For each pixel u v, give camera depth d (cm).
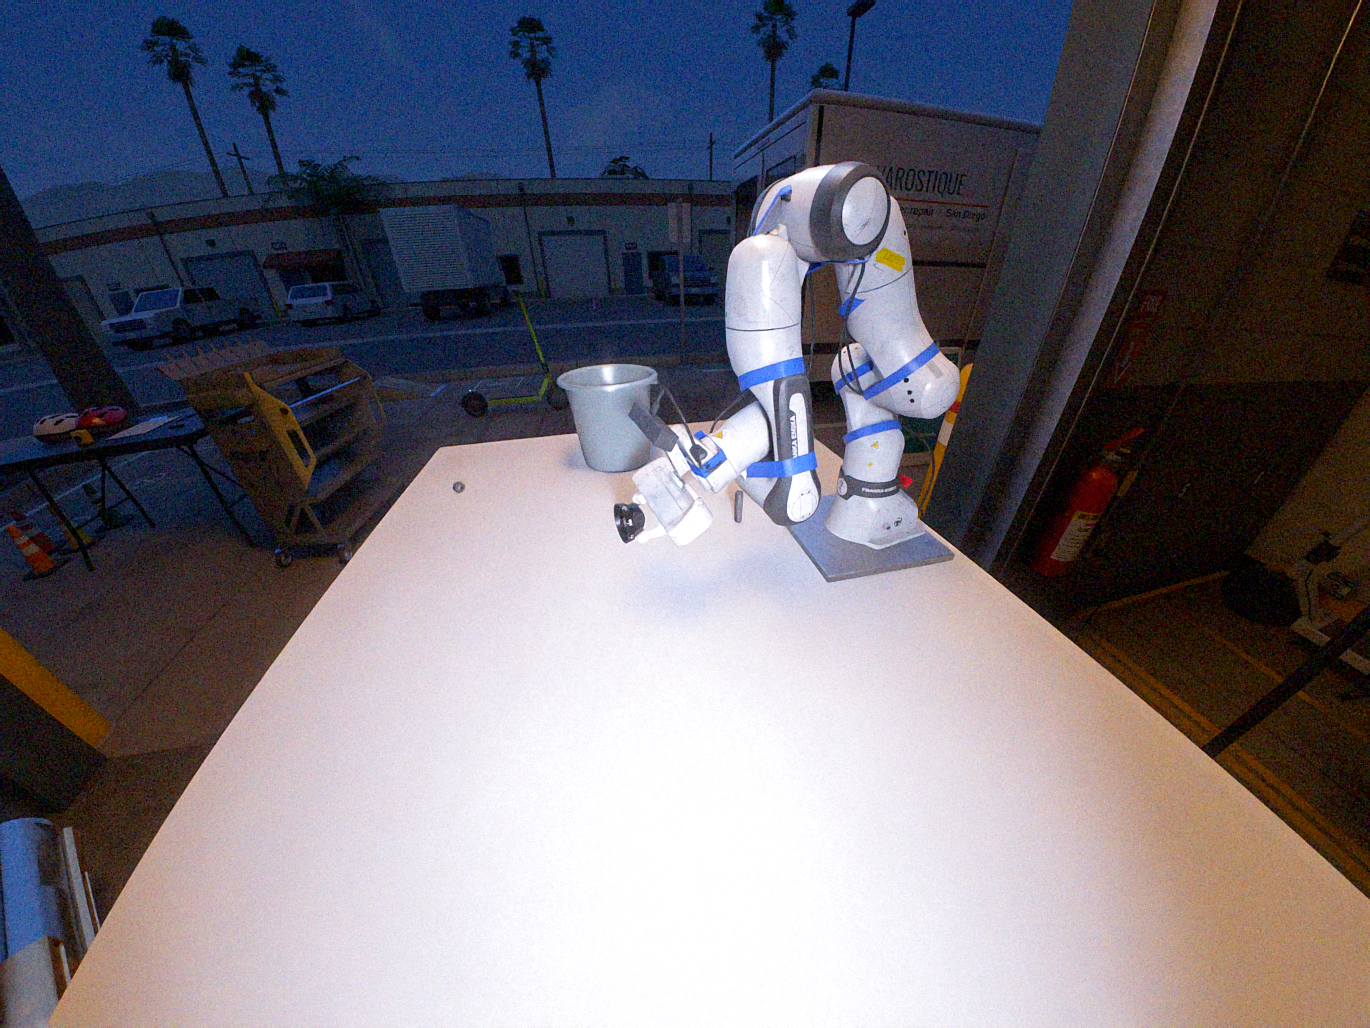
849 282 59.7
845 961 34.6
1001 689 58.2
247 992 31.1
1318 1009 28.2
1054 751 50.2
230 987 31.2
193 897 36.5
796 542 90.3
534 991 33.0
